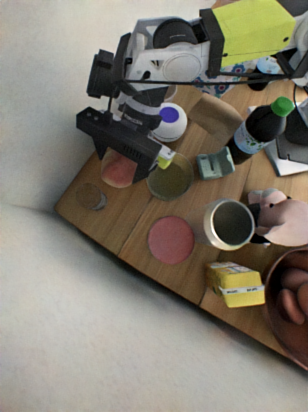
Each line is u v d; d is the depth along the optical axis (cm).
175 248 23.4
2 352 7.1
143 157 22.2
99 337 11.8
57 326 10.6
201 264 31.2
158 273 30.6
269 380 17.6
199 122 45.6
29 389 6.4
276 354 27.4
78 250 27.8
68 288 15.8
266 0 16.6
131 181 34.9
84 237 38.0
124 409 7.6
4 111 19.9
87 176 39.9
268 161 40.9
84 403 7.0
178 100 50.1
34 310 10.7
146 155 21.8
